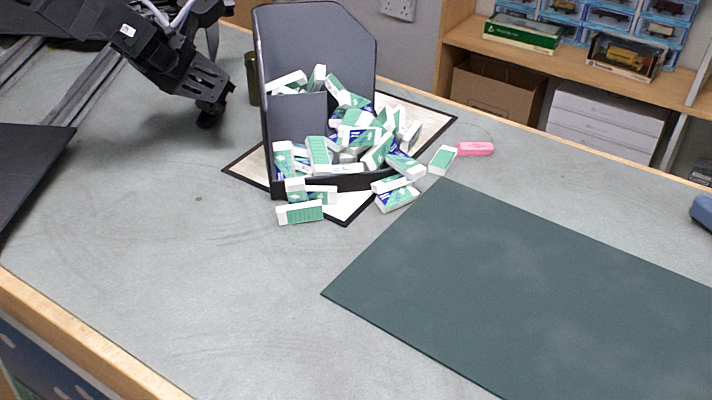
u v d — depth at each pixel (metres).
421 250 0.765
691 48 1.998
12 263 0.743
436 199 0.841
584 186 0.875
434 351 0.652
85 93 0.978
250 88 1.000
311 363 0.643
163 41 0.817
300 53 0.887
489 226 0.801
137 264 0.744
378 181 0.839
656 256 0.773
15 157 0.838
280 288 0.719
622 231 0.806
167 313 0.689
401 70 2.687
